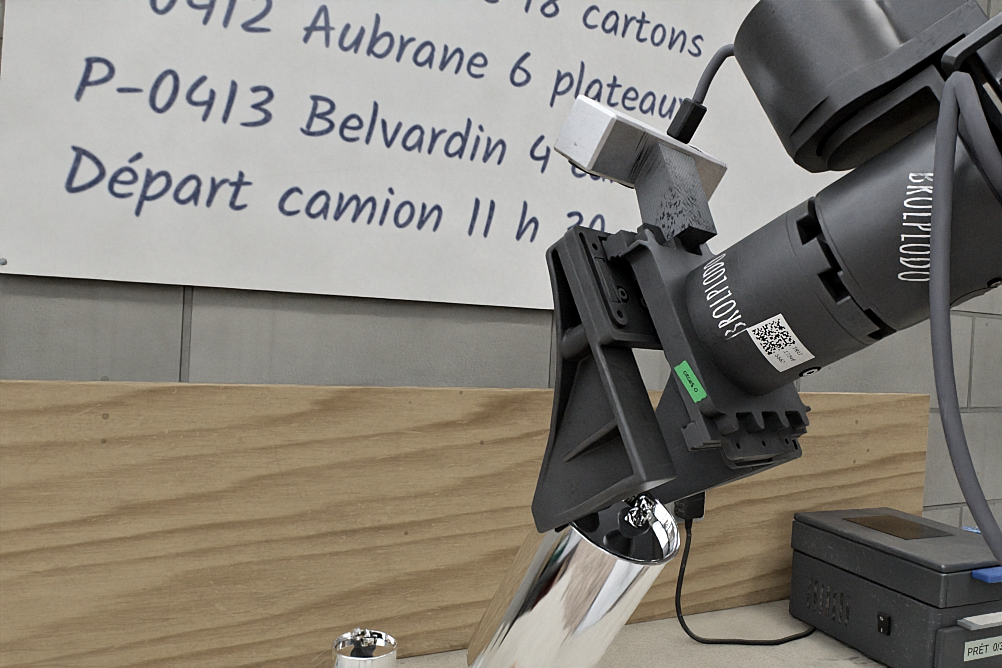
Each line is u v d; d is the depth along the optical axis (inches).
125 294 32.66
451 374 39.47
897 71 8.84
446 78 38.06
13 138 30.05
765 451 10.85
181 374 33.77
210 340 34.26
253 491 32.22
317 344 36.38
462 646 36.79
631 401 10.41
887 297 9.07
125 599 30.17
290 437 32.83
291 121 34.83
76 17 30.84
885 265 8.88
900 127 9.72
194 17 32.83
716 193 45.91
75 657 29.43
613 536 12.55
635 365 10.91
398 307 38.08
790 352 10.01
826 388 51.58
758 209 47.44
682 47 44.41
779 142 48.02
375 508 34.62
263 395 32.27
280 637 32.93
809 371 10.38
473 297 39.16
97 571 29.69
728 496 43.85
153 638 30.67
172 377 33.61
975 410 59.11
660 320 10.68
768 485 45.21
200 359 34.10
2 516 28.19
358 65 36.09
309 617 33.46
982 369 59.31
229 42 33.51
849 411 48.06
